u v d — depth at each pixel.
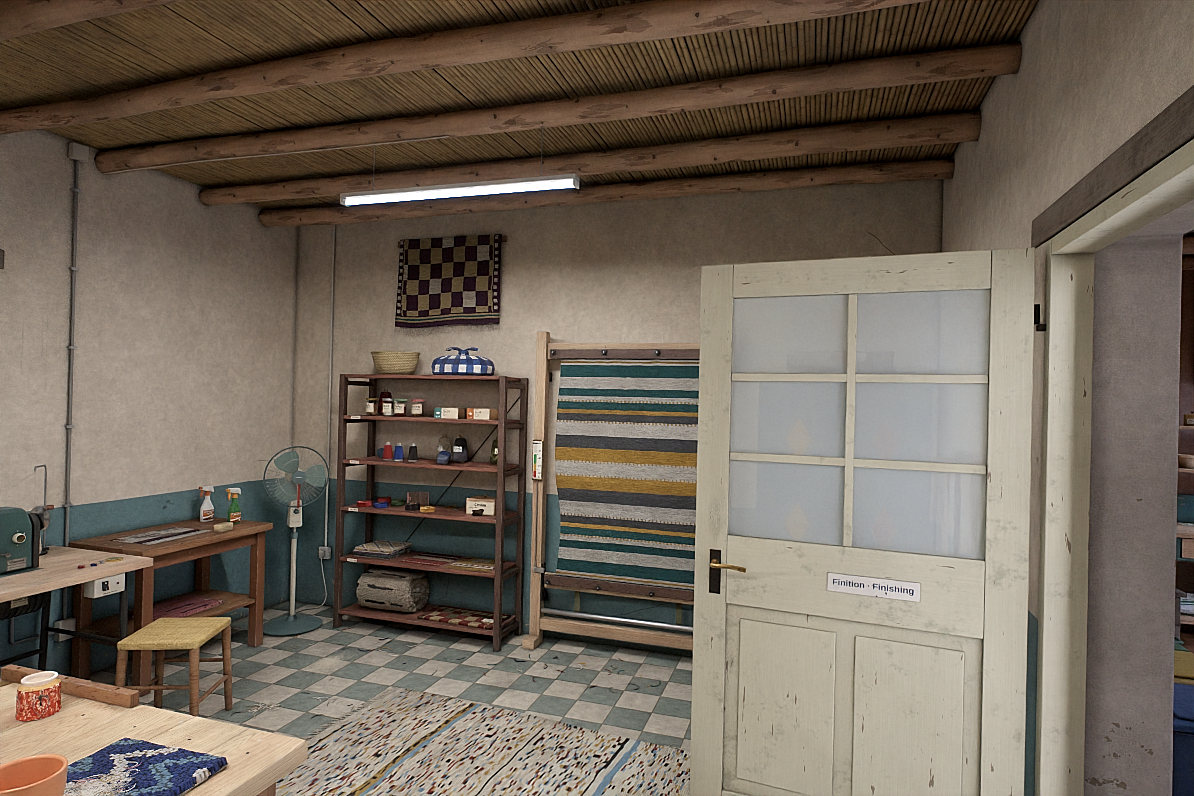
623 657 4.111
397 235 4.821
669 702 3.512
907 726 2.130
